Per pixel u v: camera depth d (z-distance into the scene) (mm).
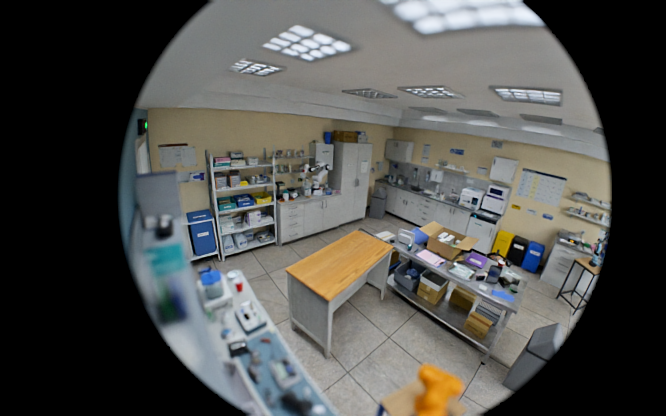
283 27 207
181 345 504
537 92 1660
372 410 1697
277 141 4057
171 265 913
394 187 5933
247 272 3305
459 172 5184
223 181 3168
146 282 661
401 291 2967
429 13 796
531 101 1982
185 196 3191
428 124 5090
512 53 1036
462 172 5132
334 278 2125
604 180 3125
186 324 659
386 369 2108
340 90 3233
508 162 4118
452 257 2647
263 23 196
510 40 893
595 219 3227
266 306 2730
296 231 4240
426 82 2091
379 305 2989
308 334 2224
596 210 3296
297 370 1234
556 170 3756
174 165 2965
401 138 6232
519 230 4391
